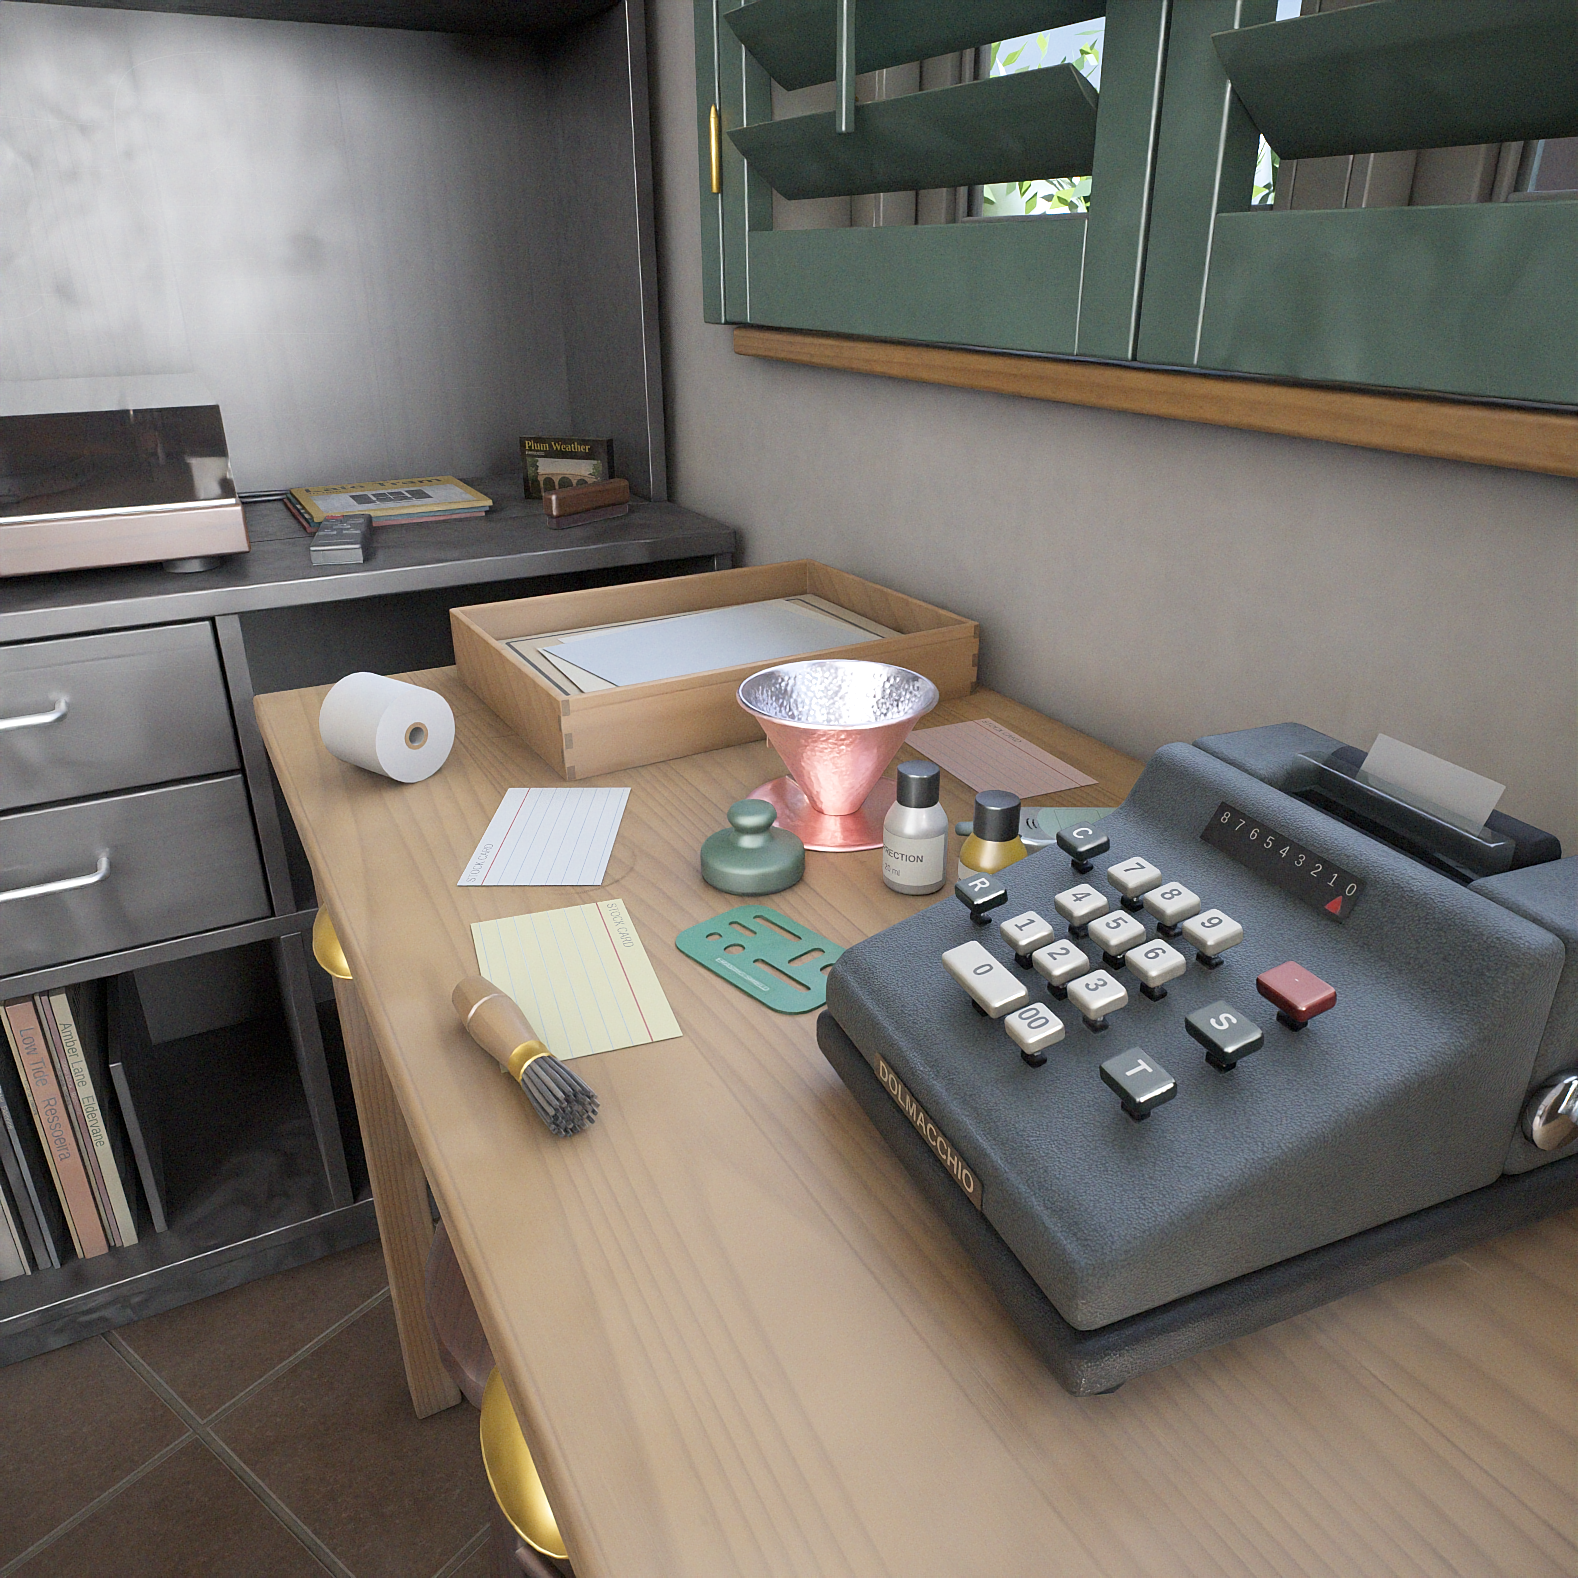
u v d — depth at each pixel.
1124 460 0.772
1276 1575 0.305
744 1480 0.329
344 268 1.399
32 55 1.204
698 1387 0.356
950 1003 0.426
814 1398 0.353
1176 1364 0.363
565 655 0.907
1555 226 0.489
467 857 0.671
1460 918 0.367
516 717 0.835
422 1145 0.460
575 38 1.320
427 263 1.438
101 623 1.008
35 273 1.267
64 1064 1.193
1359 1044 0.360
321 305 1.402
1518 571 0.563
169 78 1.262
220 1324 1.293
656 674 0.864
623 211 1.298
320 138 1.343
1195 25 0.621
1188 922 0.404
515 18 1.284
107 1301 1.245
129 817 1.086
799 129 0.946
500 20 1.294
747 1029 0.521
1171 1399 0.352
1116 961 0.416
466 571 1.135
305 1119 1.476
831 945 0.580
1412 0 0.503
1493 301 0.516
